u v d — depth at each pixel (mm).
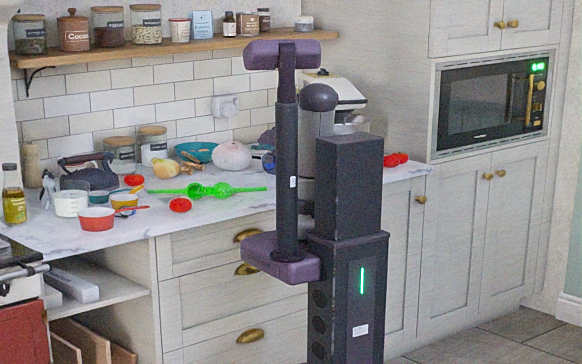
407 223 3216
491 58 3234
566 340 3648
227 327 2822
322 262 2423
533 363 3455
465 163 3307
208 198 2767
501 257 3632
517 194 3575
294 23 3263
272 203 2742
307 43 2220
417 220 3233
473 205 3421
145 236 2492
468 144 3294
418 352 3548
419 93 3118
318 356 2538
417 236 3258
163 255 2591
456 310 3535
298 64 2262
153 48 2826
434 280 3407
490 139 3363
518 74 3355
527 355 3520
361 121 3170
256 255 2494
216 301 2774
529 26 3322
